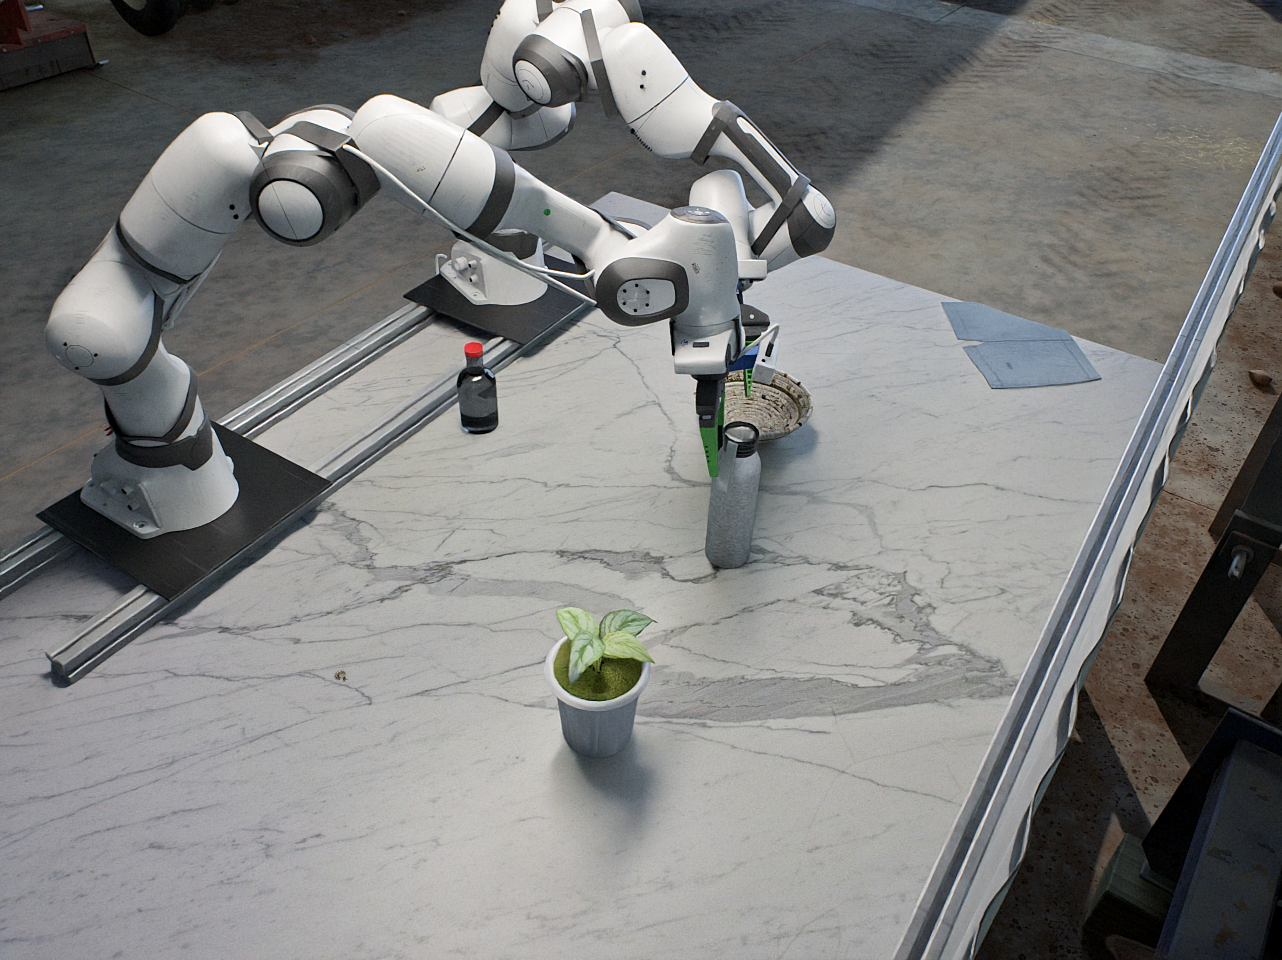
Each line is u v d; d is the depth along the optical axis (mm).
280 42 5424
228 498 1501
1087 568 713
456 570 1487
